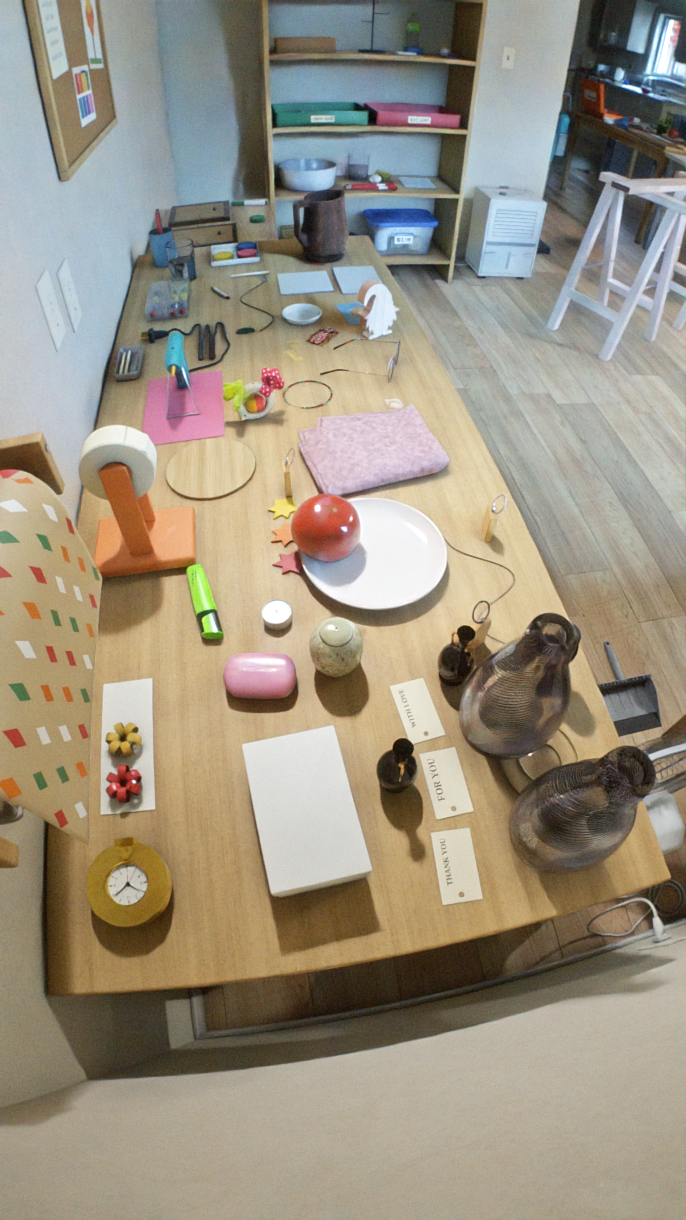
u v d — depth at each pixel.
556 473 2.076
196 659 0.724
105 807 0.608
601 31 5.584
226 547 0.830
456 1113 0.255
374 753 0.662
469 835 0.608
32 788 0.373
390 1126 0.255
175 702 0.689
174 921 0.545
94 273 1.031
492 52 2.226
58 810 0.407
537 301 2.938
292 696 0.700
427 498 0.900
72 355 0.886
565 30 2.128
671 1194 0.109
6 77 0.539
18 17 0.536
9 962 0.446
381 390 1.067
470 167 2.765
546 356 2.575
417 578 0.799
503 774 0.650
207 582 0.779
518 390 2.383
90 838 0.588
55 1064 0.465
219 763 0.648
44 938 0.528
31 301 0.699
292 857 0.537
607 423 2.287
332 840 0.548
